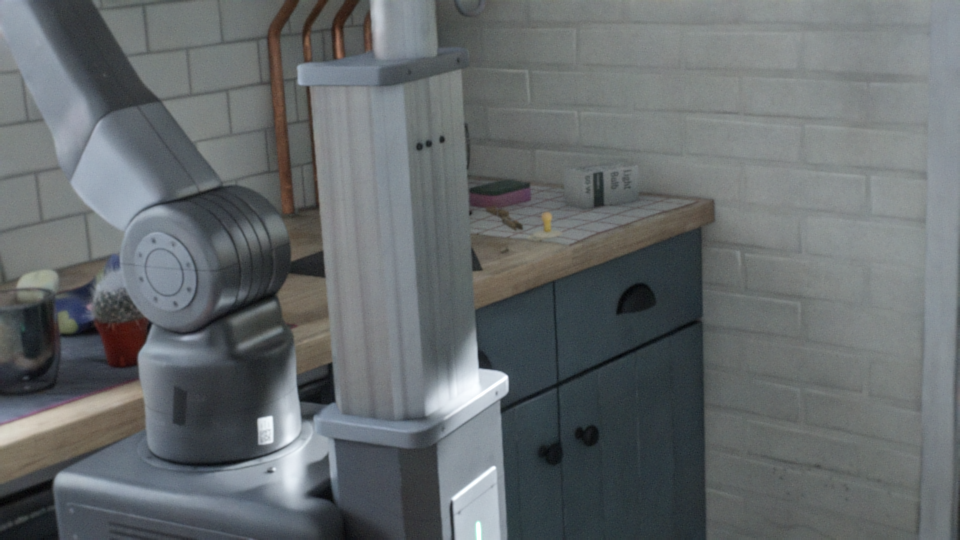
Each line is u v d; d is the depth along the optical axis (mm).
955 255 2160
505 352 2076
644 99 2483
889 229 2235
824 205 2300
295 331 1775
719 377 2506
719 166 2416
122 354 1652
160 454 1308
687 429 2494
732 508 2550
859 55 2203
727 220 2425
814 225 2319
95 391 1580
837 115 2251
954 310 2180
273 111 2433
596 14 2511
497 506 1273
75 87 1295
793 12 2263
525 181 2682
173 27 2284
